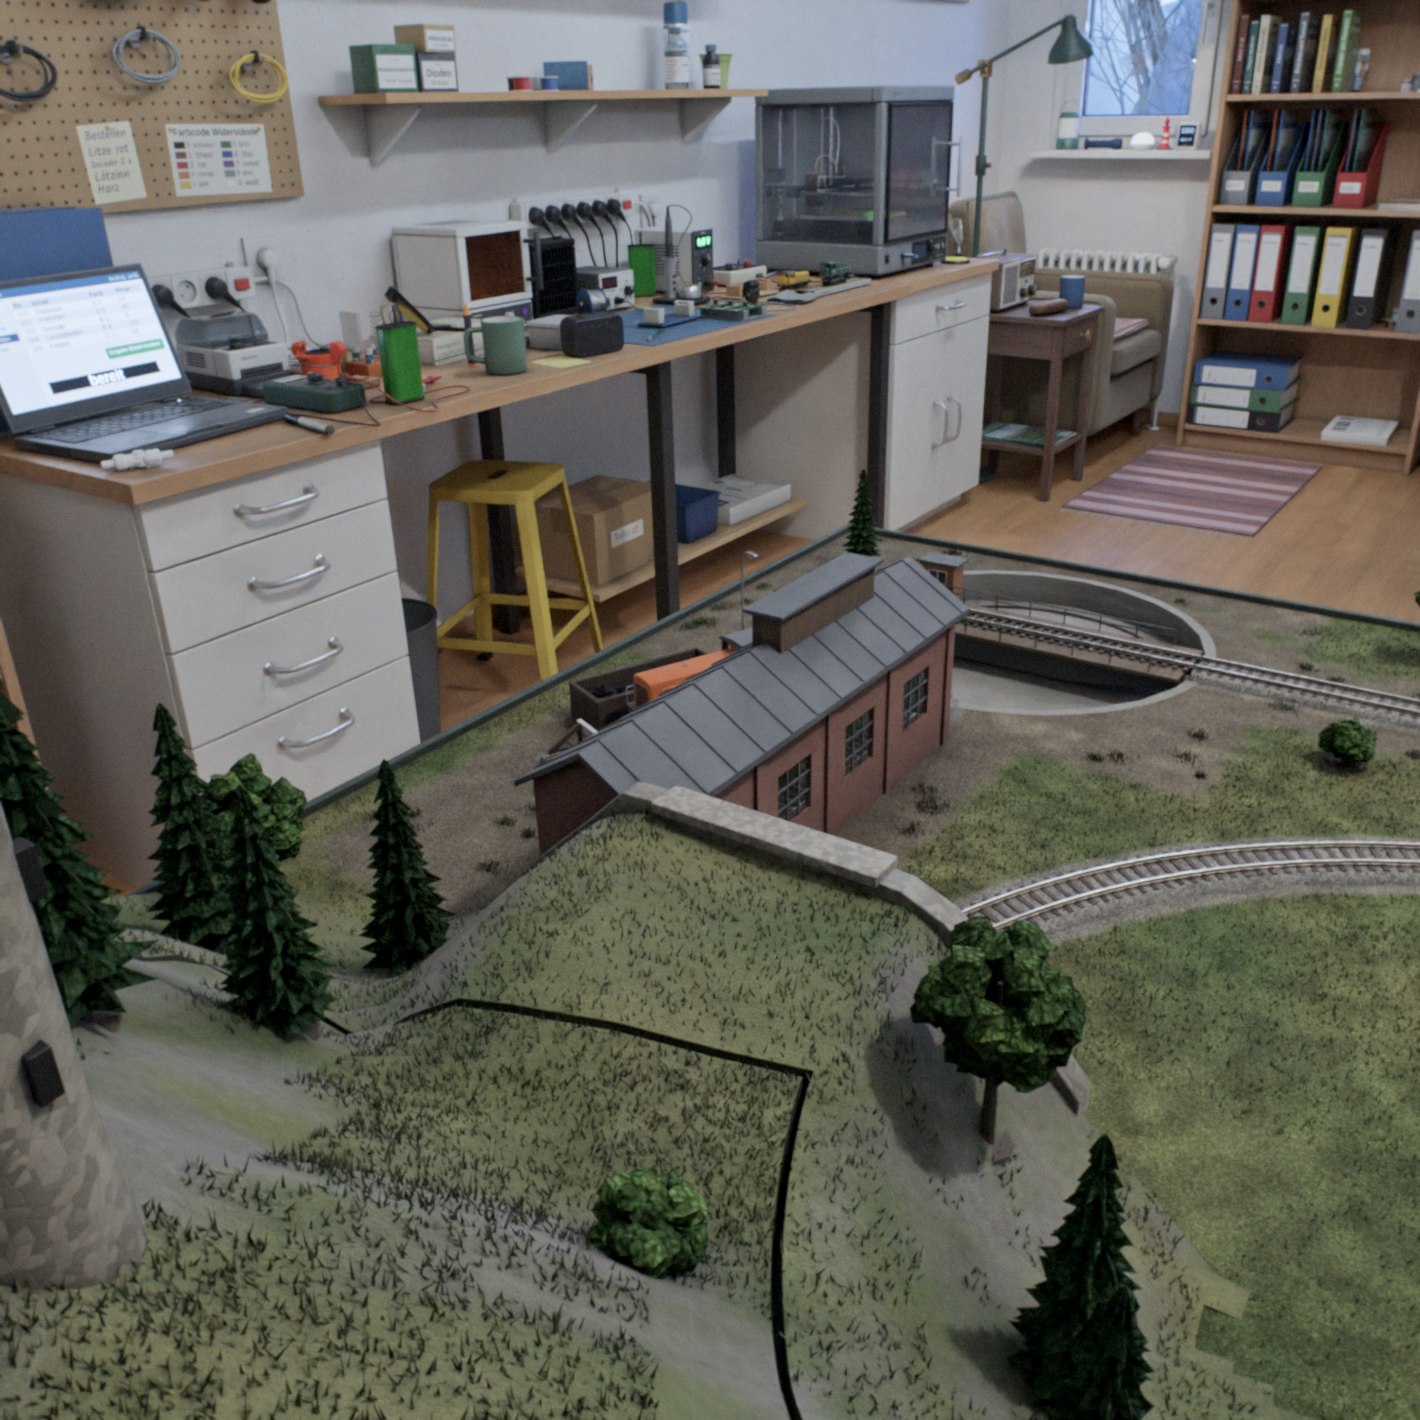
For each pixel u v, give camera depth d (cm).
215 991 39.9
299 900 66.1
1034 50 490.7
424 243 270.0
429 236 268.8
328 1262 23.3
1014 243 477.3
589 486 327.9
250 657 198.5
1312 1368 40.5
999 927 61.5
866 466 369.8
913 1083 40.1
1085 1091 44.4
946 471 396.8
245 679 198.7
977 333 392.5
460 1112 36.7
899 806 73.5
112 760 210.1
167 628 185.5
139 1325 19.5
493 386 228.0
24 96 204.8
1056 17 481.9
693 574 363.9
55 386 197.2
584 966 42.1
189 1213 22.9
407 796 75.9
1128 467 455.3
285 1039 36.8
